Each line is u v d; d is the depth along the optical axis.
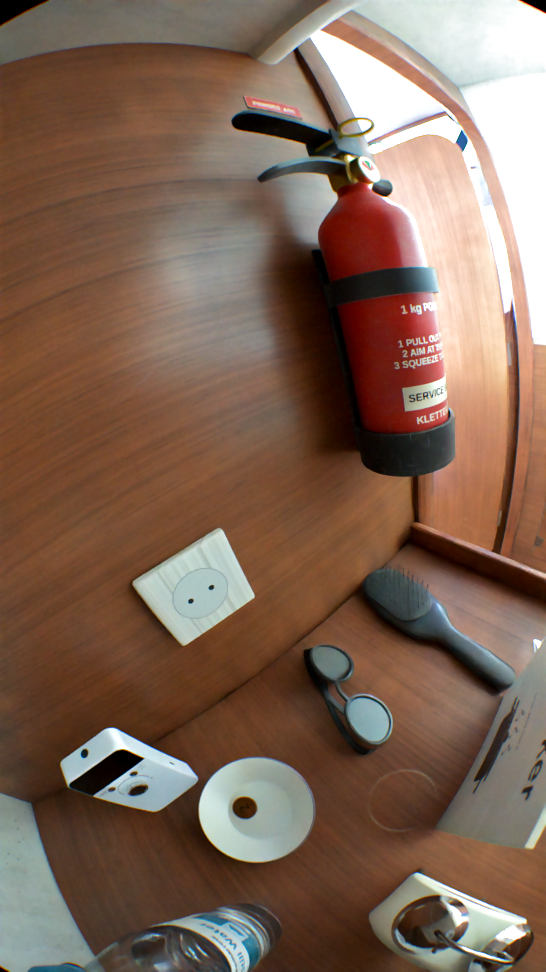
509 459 1.038
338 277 0.196
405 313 0.188
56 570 0.174
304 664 0.324
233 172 0.153
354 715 0.234
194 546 0.229
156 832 0.163
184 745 0.256
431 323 0.196
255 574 0.285
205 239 0.168
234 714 0.284
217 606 0.255
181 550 0.232
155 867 0.125
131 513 0.201
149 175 0.123
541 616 0.263
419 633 0.300
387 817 0.155
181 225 0.154
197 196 0.150
